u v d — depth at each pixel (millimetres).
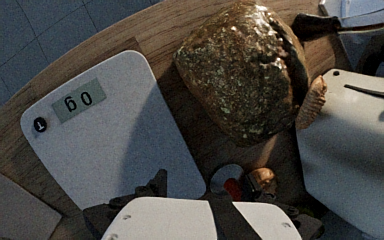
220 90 182
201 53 173
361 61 340
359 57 317
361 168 177
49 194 223
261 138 219
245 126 202
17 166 198
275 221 88
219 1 216
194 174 258
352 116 188
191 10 211
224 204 109
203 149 271
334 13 262
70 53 187
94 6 880
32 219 222
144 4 958
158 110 218
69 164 205
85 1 853
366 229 214
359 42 291
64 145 197
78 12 862
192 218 92
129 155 224
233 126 207
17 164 198
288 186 360
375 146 154
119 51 203
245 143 229
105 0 887
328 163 244
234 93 178
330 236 341
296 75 184
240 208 105
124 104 205
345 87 227
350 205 223
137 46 208
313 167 291
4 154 188
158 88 211
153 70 221
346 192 223
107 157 216
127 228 81
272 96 176
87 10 875
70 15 852
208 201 116
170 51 220
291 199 381
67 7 829
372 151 158
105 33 193
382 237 201
